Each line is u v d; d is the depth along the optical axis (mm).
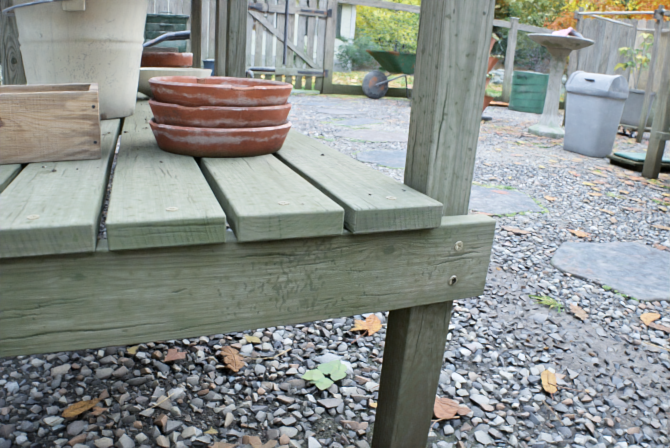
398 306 380
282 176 400
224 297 321
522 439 540
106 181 390
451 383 641
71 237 265
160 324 310
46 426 499
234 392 596
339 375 632
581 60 7232
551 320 813
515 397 616
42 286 273
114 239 274
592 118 2693
